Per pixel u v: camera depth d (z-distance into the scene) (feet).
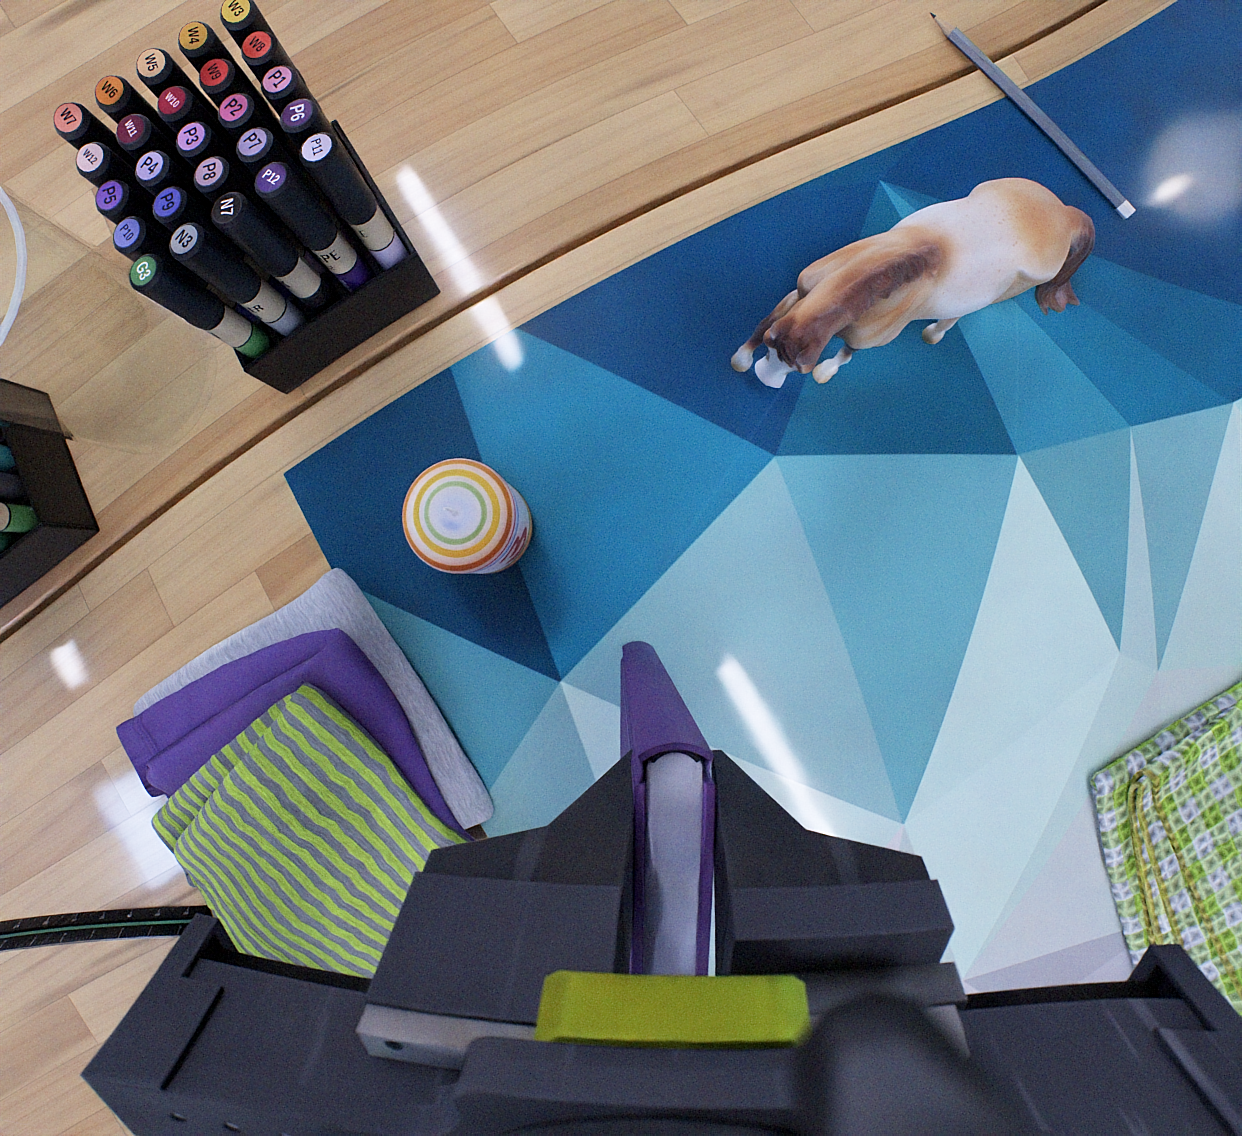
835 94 1.161
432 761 1.107
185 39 0.702
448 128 1.166
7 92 1.168
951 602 1.166
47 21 1.166
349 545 1.169
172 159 0.760
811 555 1.166
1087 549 1.163
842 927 0.319
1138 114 1.151
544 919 0.337
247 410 1.174
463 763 1.121
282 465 1.175
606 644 1.169
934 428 1.162
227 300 0.932
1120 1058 0.260
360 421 1.174
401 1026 0.279
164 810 1.139
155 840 1.186
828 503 1.165
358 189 0.797
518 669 1.171
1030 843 1.171
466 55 1.164
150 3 1.164
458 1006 0.286
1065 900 1.172
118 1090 0.270
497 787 1.173
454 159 1.167
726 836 0.410
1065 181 1.154
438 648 1.171
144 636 1.180
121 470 1.177
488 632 1.170
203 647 1.180
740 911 0.336
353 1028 0.304
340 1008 0.315
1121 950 1.173
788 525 1.166
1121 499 1.162
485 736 1.172
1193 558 1.162
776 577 1.167
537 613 1.169
